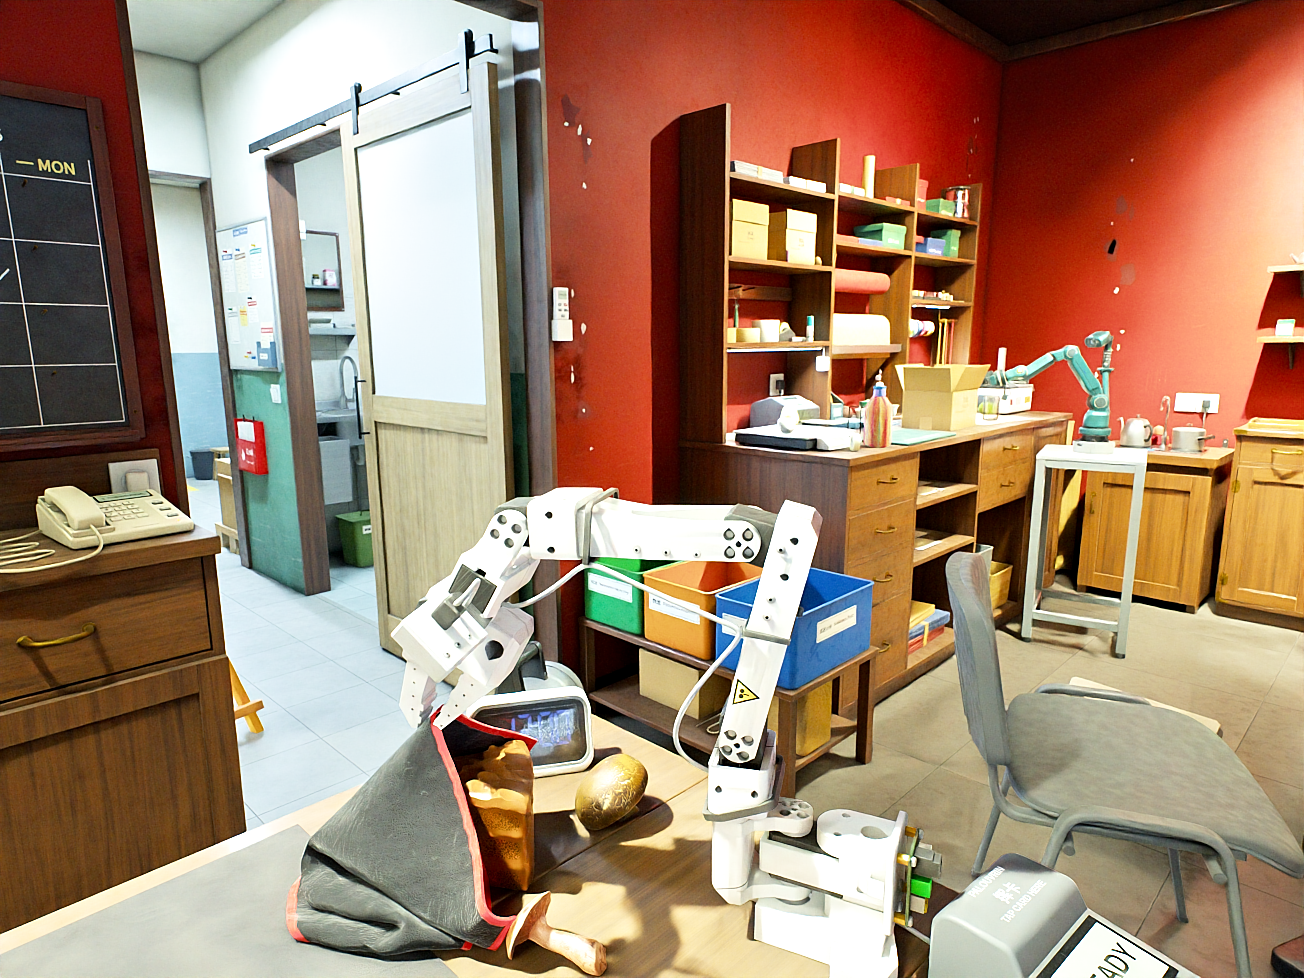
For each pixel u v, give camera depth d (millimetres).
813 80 3156
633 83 2504
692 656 2286
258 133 3632
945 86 3907
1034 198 4294
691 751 2472
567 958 453
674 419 2834
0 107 1451
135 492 1583
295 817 602
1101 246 4105
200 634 1496
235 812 1567
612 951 468
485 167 2359
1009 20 3900
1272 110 3576
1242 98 3642
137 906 506
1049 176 4229
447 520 2810
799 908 471
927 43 3734
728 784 453
